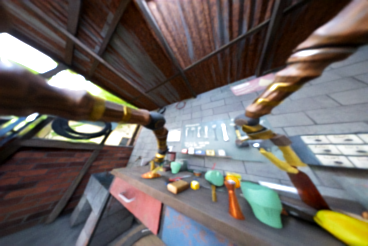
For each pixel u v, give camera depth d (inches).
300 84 5.94
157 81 53.23
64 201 35.62
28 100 3.38
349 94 22.83
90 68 49.15
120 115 6.61
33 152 33.36
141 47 36.75
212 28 29.44
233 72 43.27
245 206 11.22
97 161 48.57
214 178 18.42
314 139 18.71
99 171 48.36
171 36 32.48
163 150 16.95
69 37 33.27
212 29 29.65
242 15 26.28
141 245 21.55
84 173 41.96
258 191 9.38
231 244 7.82
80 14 29.16
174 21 28.63
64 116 4.57
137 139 73.66
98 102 5.37
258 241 6.88
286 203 12.36
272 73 38.20
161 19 28.68
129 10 27.53
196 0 24.45
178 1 24.79
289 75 5.80
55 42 38.42
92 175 42.16
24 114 3.58
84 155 44.74
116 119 6.56
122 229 30.43
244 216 9.25
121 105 6.83
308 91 27.89
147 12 25.33
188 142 42.00
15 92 3.02
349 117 20.88
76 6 26.98
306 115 25.19
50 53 42.92
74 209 38.66
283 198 14.29
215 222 8.68
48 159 35.73
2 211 27.06
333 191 17.20
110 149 55.03
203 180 20.83
